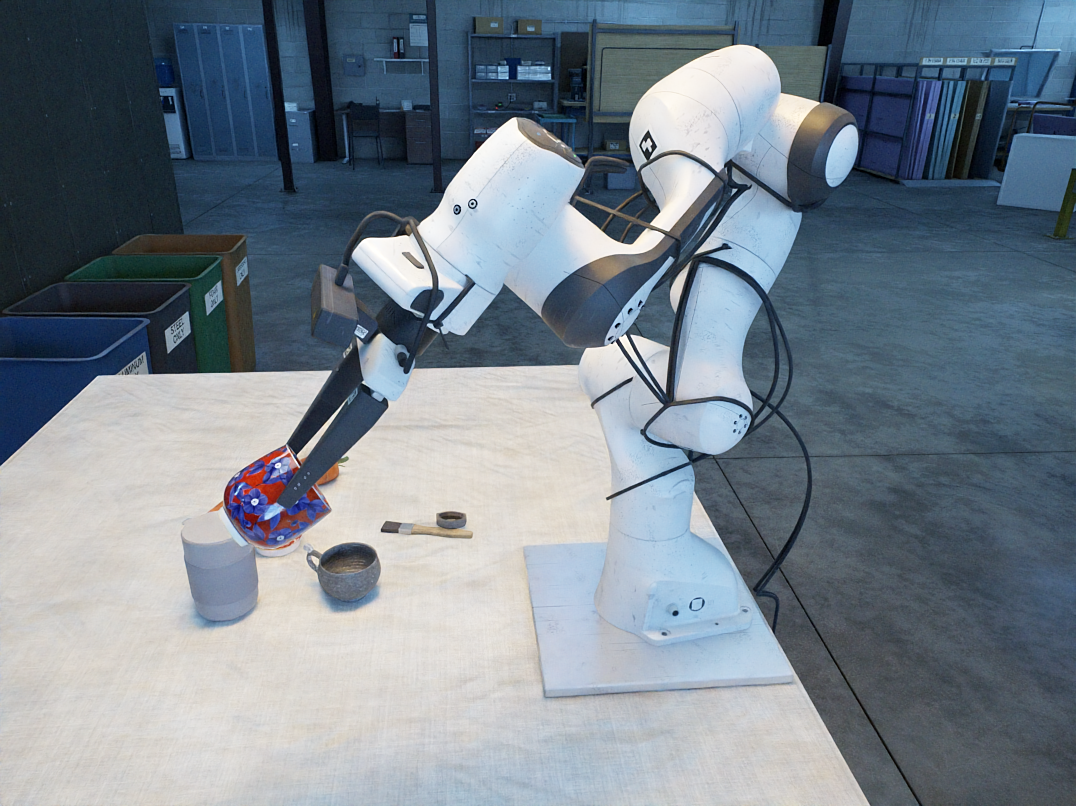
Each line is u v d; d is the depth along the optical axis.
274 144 12.090
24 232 3.282
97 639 1.109
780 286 6.098
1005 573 2.756
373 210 8.696
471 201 0.641
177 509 1.418
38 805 0.870
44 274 3.423
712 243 1.006
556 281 0.708
